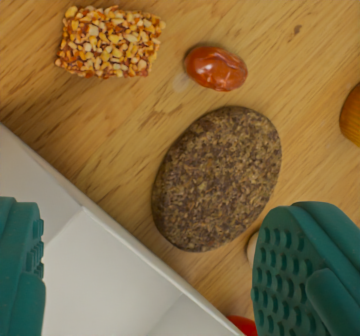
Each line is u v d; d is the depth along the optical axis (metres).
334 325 0.060
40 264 0.086
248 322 0.432
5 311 0.053
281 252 0.084
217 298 0.439
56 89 0.265
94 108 0.284
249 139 0.353
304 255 0.075
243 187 0.372
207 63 0.294
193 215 0.352
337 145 0.450
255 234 0.423
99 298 0.345
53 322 0.329
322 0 0.358
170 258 0.379
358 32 0.398
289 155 0.413
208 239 0.373
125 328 0.376
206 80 0.300
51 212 0.184
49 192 0.190
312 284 0.067
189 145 0.322
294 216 0.080
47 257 0.304
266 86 0.361
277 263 0.084
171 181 0.325
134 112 0.302
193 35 0.304
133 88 0.294
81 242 0.315
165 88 0.308
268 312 0.089
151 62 0.278
